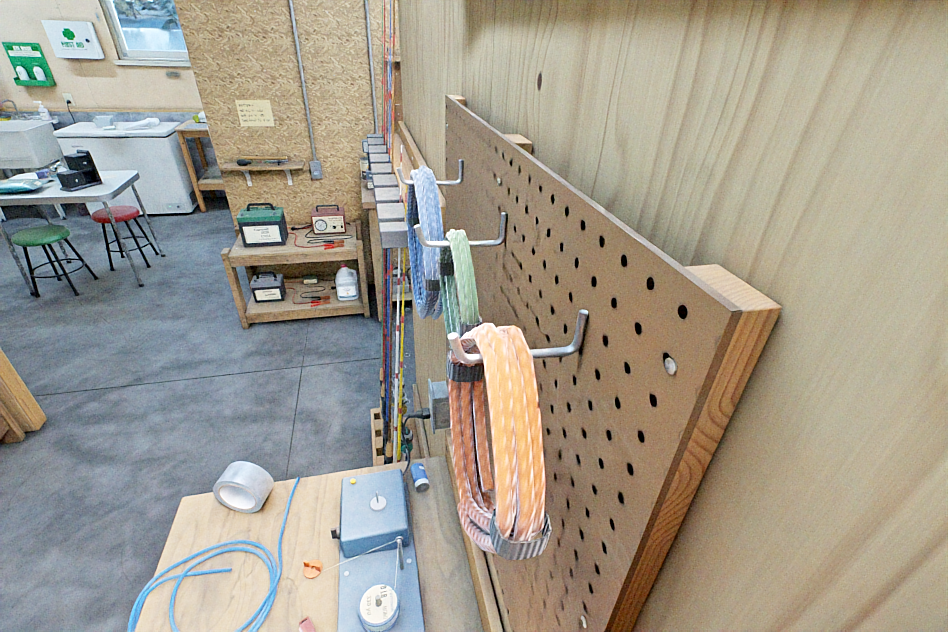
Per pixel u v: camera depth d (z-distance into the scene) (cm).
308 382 269.3
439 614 83.0
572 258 29.4
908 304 13.3
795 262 16.7
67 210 488.1
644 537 24.4
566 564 35.9
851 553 15.7
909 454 13.6
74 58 448.1
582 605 33.5
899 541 14.1
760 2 17.1
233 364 280.9
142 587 169.9
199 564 89.1
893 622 14.5
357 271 363.2
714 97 19.7
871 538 14.9
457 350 26.9
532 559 45.3
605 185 29.4
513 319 43.8
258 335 307.6
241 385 265.1
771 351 18.1
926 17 12.2
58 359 279.2
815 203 15.7
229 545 92.5
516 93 44.2
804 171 16.0
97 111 471.9
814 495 16.8
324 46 278.7
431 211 55.3
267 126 294.7
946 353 12.5
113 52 452.3
